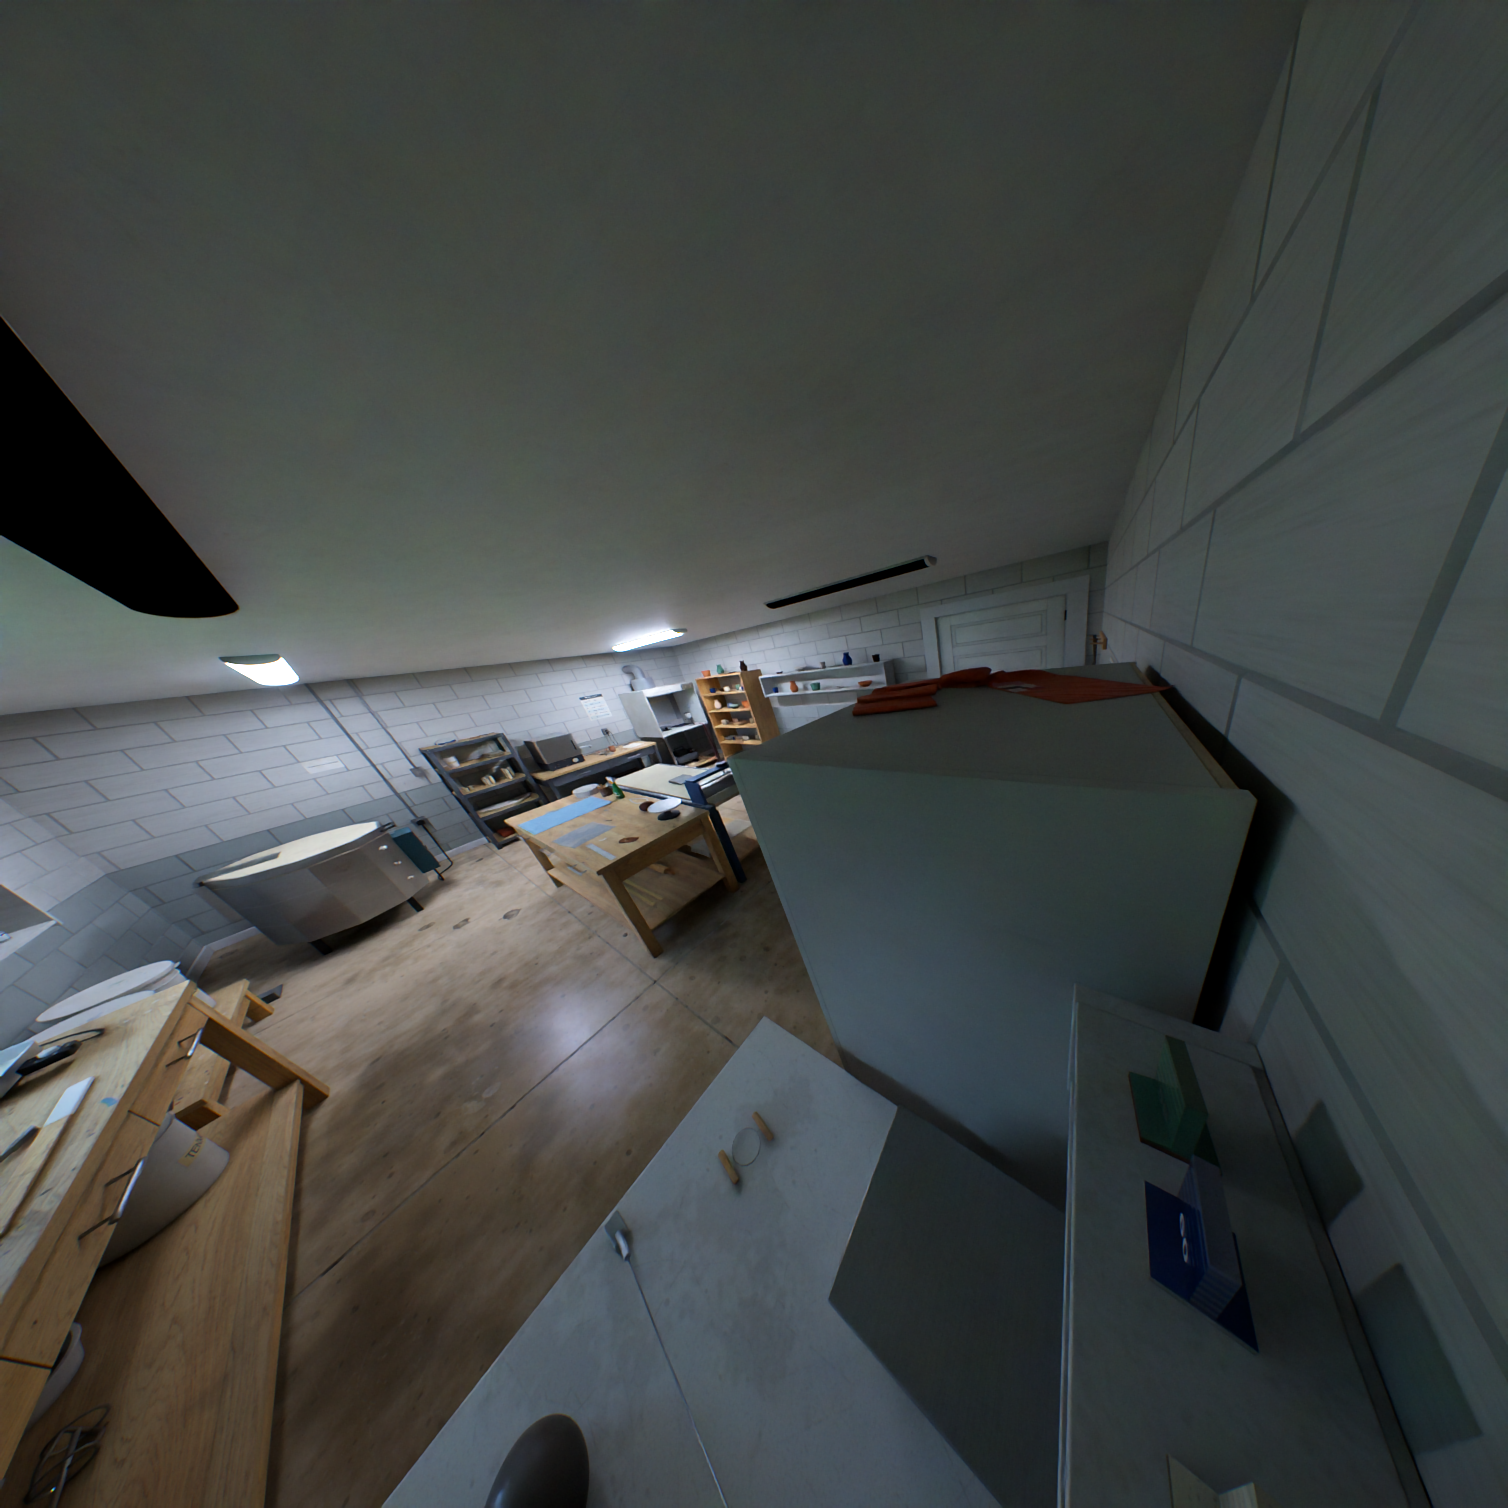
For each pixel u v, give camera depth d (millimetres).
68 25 197
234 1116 1348
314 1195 1206
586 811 2507
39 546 578
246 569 850
